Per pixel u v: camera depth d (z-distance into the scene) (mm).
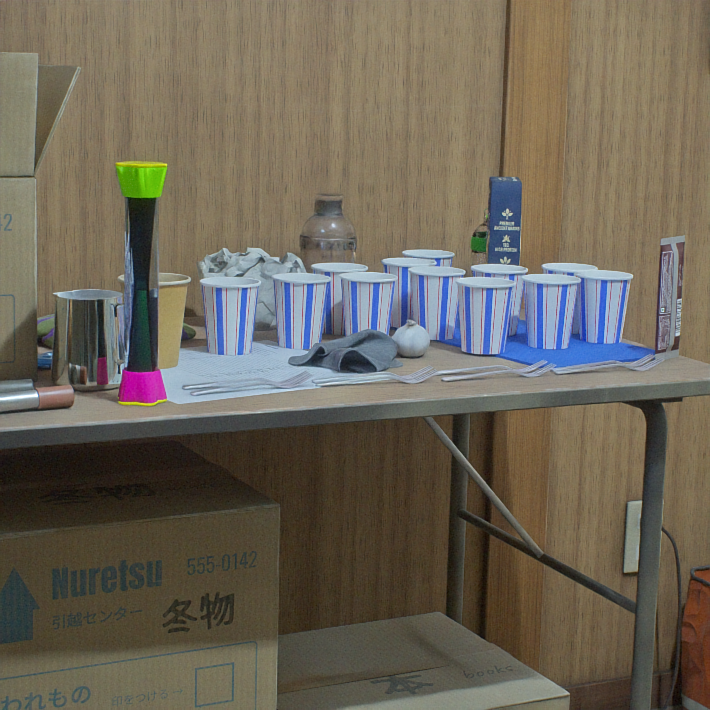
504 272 2294
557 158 2691
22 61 1847
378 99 2556
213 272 2360
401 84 2568
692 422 2921
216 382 1937
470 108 2626
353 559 2680
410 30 2559
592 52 2703
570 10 2653
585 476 2844
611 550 2895
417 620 2511
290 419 1845
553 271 2344
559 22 2649
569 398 1998
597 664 2926
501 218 2398
